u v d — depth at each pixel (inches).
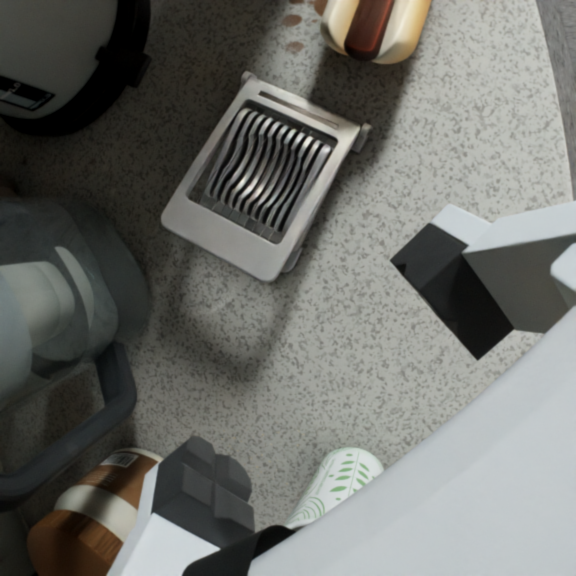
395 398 12.83
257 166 12.02
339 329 12.82
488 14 10.27
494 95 10.71
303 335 13.09
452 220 2.72
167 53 12.40
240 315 13.40
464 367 12.23
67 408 15.79
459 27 10.53
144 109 12.89
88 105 12.34
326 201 12.24
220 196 11.18
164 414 14.72
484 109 10.84
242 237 10.84
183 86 12.49
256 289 13.14
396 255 2.97
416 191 11.66
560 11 38.17
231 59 12.04
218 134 11.22
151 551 2.70
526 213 2.18
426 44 10.83
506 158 10.96
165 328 14.07
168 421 14.74
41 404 16.13
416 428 12.86
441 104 11.08
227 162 11.82
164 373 14.39
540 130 10.60
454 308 2.57
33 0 8.42
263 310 13.21
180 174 13.01
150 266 13.78
